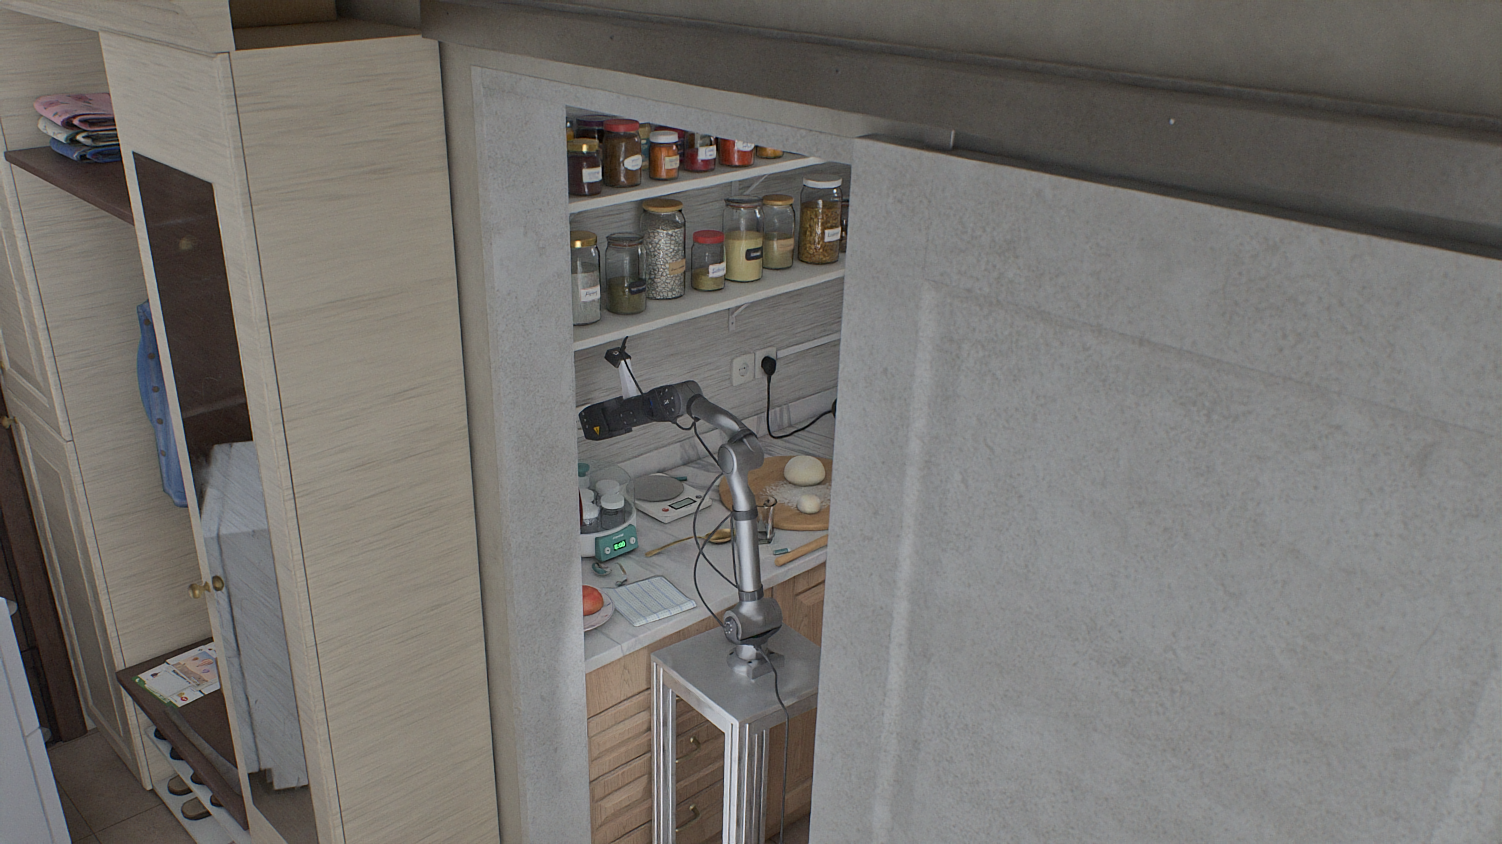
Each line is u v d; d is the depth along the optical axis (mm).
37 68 2750
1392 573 1068
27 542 3567
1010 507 1352
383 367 2122
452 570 2369
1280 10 1054
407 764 2460
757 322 3500
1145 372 1191
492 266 2081
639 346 3239
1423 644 1066
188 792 3497
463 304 2186
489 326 2143
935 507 1437
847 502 1535
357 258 2023
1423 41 983
